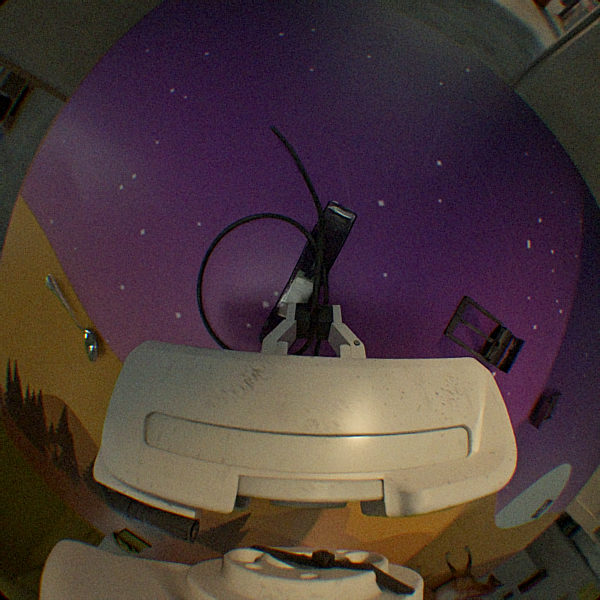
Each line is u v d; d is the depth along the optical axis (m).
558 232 0.193
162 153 0.197
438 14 0.738
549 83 0.212
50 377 0.234
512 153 0.185
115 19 0.321
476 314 0.208
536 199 0.190
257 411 0.089
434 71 0.176
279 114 0.191
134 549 0.279
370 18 0.167
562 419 0.224
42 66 0.235
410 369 0.106
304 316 0.142
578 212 0.187
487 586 0.131
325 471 0.075
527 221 0.194
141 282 0.213
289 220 0.189
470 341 0.212
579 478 0.252
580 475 0.250
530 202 0.191
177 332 0.217
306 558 0.055
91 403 0.234
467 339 0.212
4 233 0.993
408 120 0.188
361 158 0.195
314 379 0.102
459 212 0.197
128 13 0.338
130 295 0.215
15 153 0.903
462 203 0.196
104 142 0.194
